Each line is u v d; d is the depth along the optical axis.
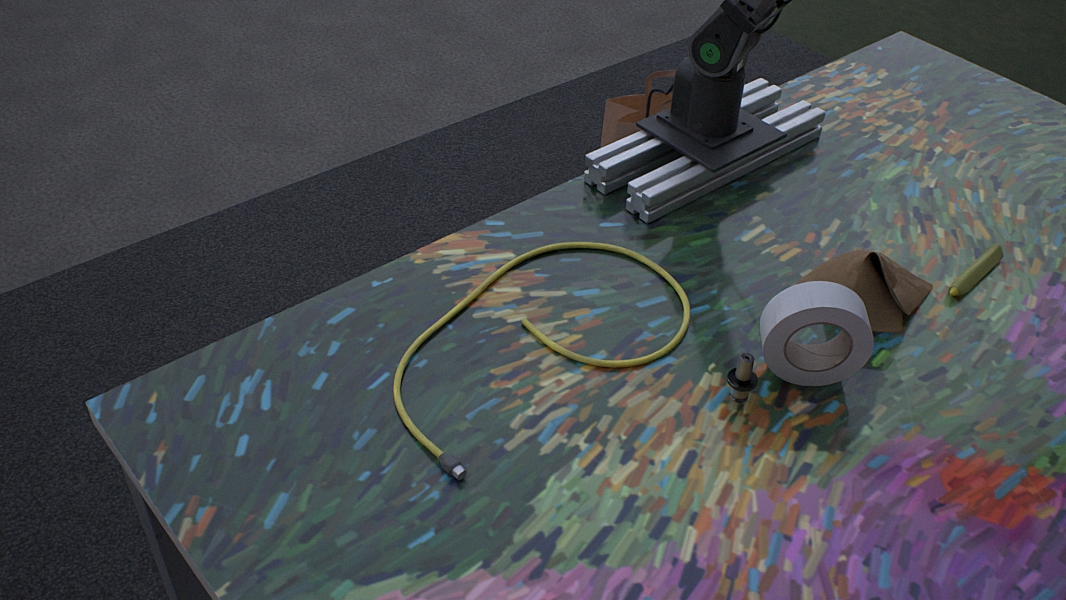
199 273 2.535
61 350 2.316
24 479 2.035
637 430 0.999
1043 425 1.018
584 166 2.943
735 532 0.911
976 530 0.918
